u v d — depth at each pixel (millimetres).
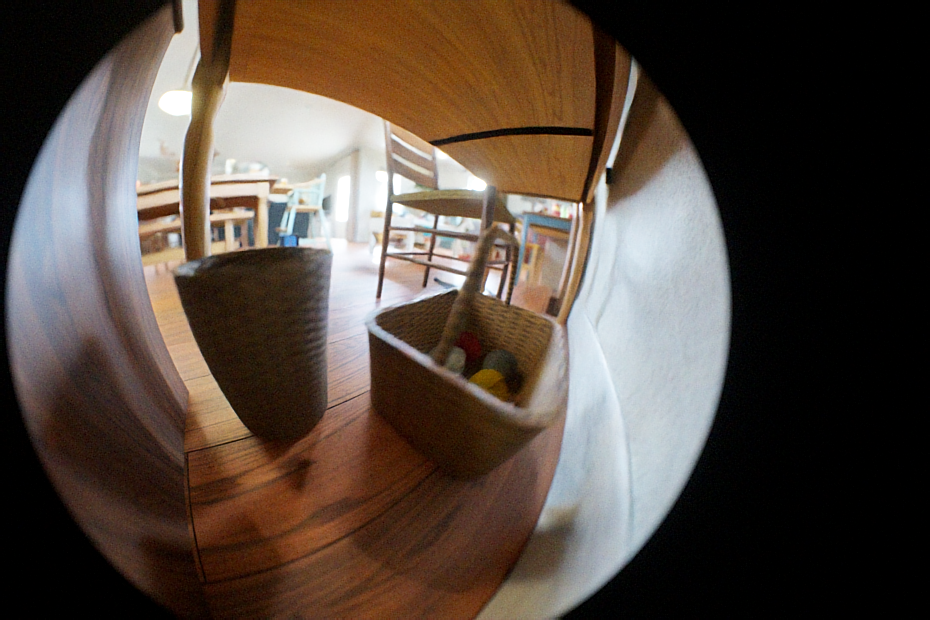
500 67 102
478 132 313
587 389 202
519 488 145
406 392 223
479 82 152
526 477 157
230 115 1950
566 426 211
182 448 159
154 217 1112
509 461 191
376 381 275
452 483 180
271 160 4773
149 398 132
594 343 263
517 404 276
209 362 162
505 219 589
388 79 193
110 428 51
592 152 215
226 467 167
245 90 1435
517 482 155
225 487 140
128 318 124
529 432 108
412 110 287
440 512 143
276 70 147
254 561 67
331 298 825
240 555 68
